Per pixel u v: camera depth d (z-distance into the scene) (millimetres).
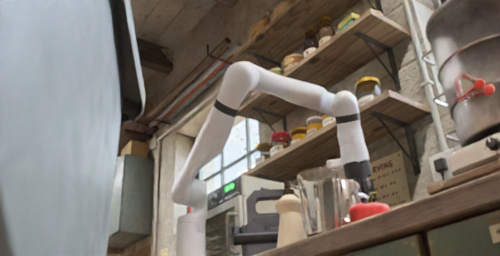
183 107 3034
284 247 931
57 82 230
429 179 1435
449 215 651
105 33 353
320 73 1821
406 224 706
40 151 207
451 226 670
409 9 1644
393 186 1537
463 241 649
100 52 337
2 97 165
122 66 477
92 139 321
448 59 1076
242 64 1337
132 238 3132
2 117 165
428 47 1574
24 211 188
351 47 1675
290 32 2056
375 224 756
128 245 3313
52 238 227
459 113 1040
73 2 254
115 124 446
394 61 1659
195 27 3267
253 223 1258
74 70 262
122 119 553
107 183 407
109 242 3213
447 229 675
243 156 2646
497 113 944
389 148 1596
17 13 176
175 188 1475
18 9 177
